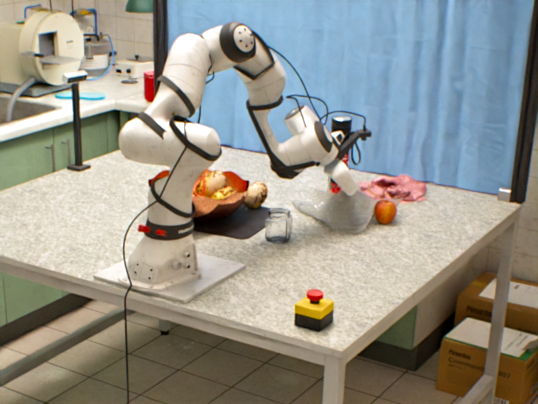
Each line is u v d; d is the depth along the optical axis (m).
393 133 3.419
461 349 3.696
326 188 3.334
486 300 3.895
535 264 4.076
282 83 2.710
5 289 3.987
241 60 2.576
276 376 3.907
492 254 4.168
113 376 3.896
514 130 3.176
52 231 2.928
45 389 3.795
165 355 4.064
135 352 4.087
